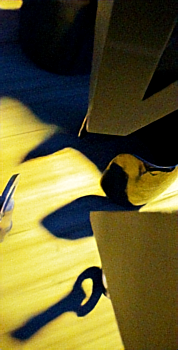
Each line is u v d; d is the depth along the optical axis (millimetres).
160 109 85
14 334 175
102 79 71
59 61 251
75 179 230
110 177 210
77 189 227
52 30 230
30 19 234
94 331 188
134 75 71
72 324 187
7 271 190
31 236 204
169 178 201
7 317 178
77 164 235
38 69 262
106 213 60
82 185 229
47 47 243
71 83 265
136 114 87
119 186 210
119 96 78
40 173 224
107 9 57
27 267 195
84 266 205
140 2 53
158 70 78
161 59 78
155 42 62
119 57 65
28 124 238
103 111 83
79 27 225
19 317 180
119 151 249
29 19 235
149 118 89
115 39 60
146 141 257
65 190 224
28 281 191
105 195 230
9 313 180
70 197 223
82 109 257
